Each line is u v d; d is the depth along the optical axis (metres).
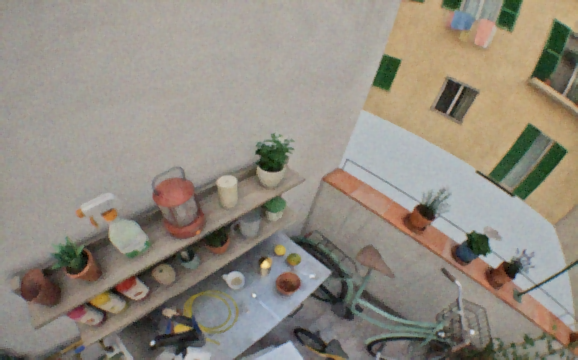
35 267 0.262
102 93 0.270
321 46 0.617
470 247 0.978
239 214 0.634
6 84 0.096
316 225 1.761
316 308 1.618
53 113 0.207
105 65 0.241
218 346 0.667
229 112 0.552
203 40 0.353
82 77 0.219
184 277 0.643
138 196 0.478
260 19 0.404
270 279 0.981
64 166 0.274
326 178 1.429
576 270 1.955
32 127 0.181
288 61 0.572
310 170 1.217
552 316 0.659
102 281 0.354
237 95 0.532
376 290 1.635
